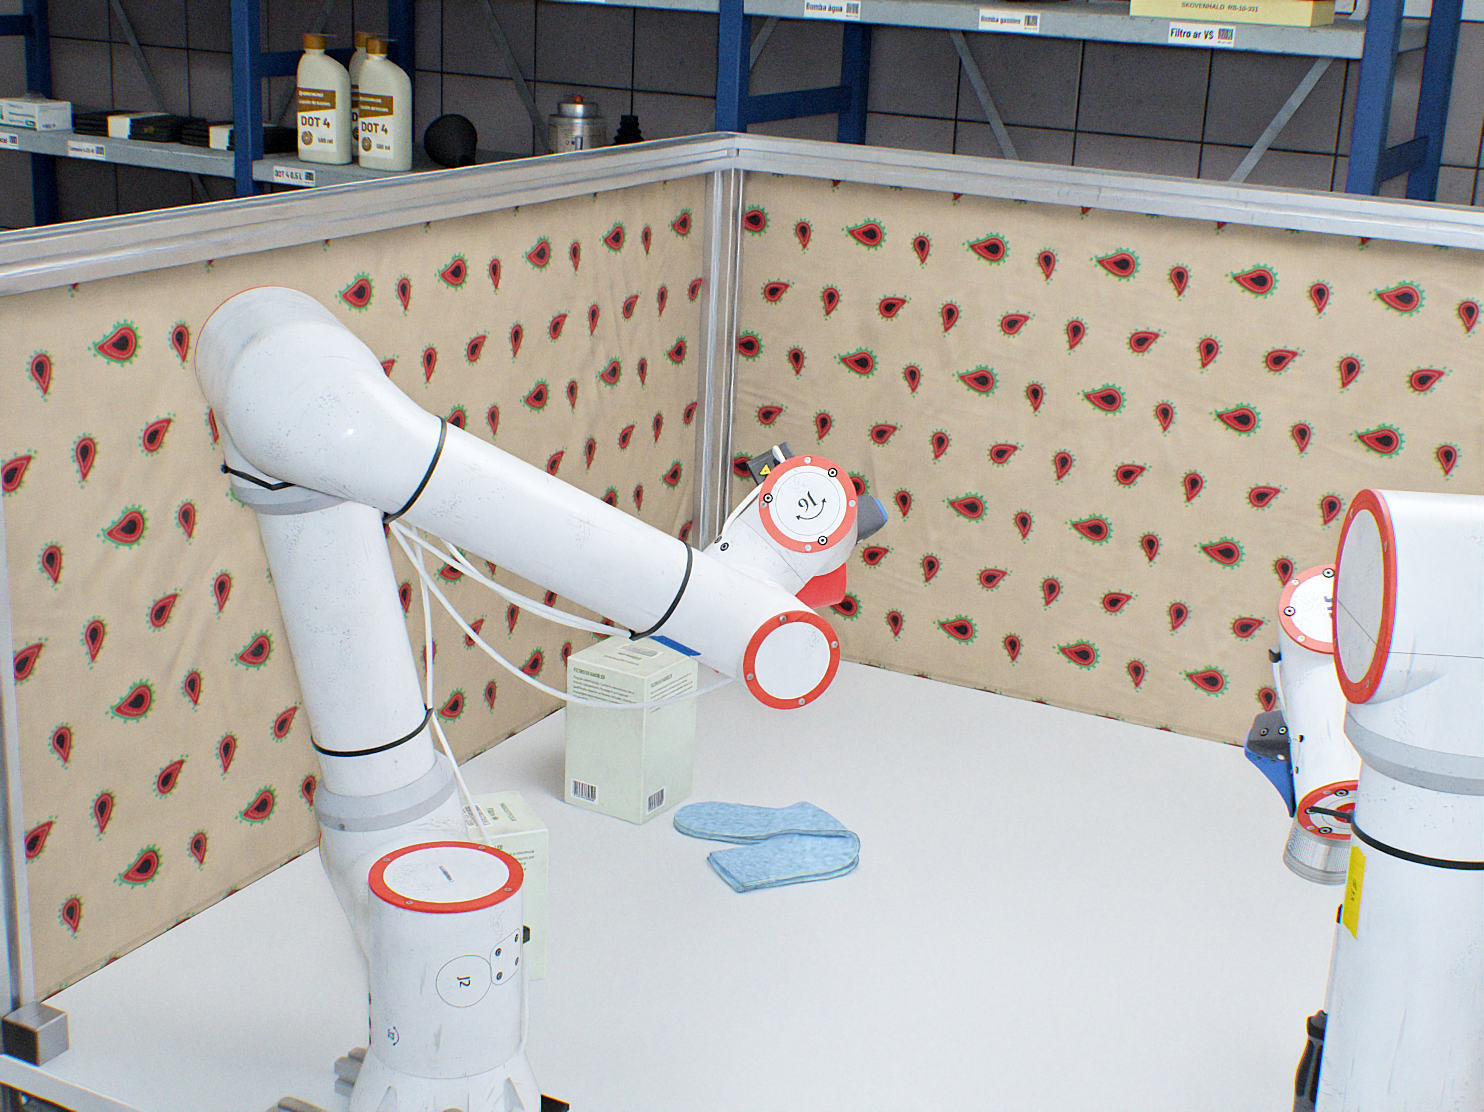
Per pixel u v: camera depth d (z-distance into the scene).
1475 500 1.092
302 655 1.587
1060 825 2.294
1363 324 2.349
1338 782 1.437
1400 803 1.109
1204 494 2.484
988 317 2.558
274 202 1.871
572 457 2.478
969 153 3.283
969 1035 1.850
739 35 2.918
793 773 2.399
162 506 1.857
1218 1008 1.917
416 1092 1.545
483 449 1.451
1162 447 2.495
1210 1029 1.880
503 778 2.347
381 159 3.332
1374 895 1.130
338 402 1.396
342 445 1.396
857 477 2.697
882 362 2.640
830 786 2.368
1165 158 3.137
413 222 2.049
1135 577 2.551
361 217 1.976
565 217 2.369
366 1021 1.825
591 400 2.494
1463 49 2.901
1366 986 1.141
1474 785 1.082
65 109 3.687
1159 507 2.515
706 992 1.902
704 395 2.729
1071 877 2.169
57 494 1.740
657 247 2.571
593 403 2.499
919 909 2.082
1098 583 2.576
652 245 2.559
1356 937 1.144
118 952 1.911
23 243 1.606
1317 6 2.632
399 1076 1.550
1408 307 2.321
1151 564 2.538
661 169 2.466
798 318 2.681
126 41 4.048
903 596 2.708
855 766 2.428
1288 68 3.020
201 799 1.978
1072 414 2.538
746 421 2.754
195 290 1.845
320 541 1.543
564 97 3.610
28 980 1.756
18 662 1.734
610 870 2.135
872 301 2.626
